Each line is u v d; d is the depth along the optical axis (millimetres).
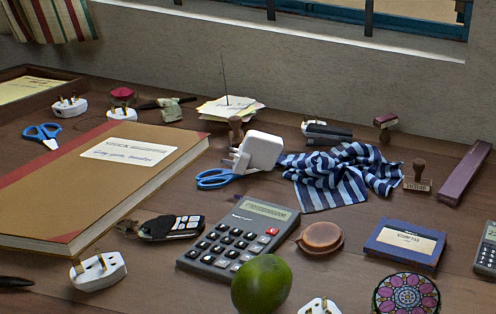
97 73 1085
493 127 980
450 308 571
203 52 1010
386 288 538
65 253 566
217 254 589
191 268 571
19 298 507
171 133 816
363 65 961
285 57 982
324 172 759
